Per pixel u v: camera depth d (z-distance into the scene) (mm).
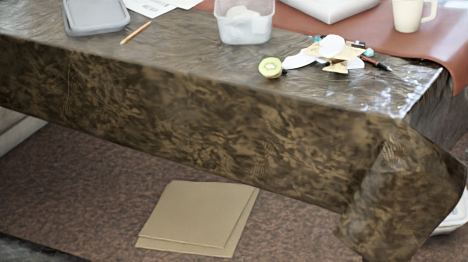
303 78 3260
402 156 3081
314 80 3249
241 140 3309
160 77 3341
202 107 3318
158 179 4251
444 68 3275
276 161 3292
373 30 3473
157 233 3971
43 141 4490
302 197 3317
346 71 3249
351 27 3494
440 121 3326
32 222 4067
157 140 3446
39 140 4497
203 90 3293
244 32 3496
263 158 3305
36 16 3636
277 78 3265
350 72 3277
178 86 3326
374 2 3583
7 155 4420
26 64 3543
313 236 3941
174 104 3358
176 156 3442
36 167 4346
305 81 3246
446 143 3440
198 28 3528
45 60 3504
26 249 3194
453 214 3769
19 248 3198
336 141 3174
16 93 3614
